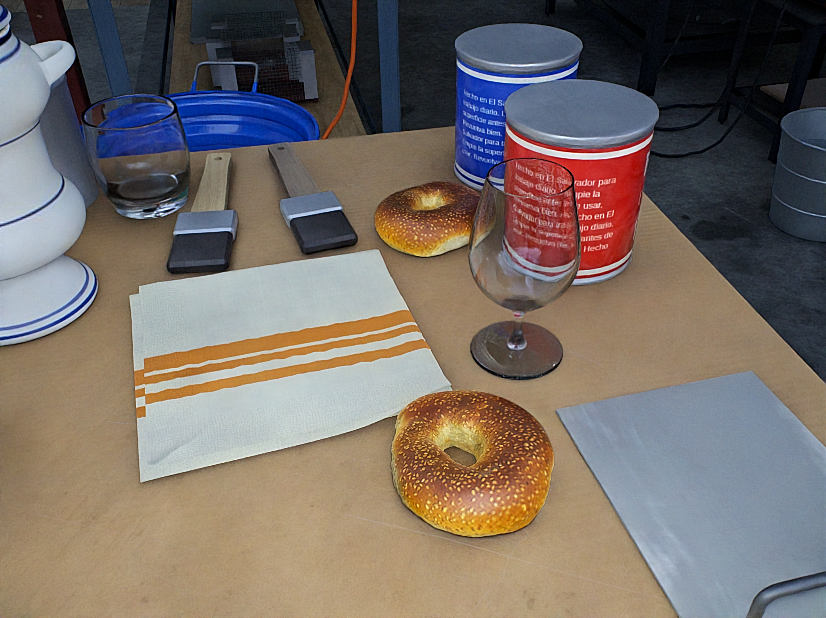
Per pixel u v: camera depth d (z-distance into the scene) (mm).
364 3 4159
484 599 401
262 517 444
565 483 461
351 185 761
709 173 2567
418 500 428
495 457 438
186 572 416
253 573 415
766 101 2708
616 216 593
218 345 560
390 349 554
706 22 3119
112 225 705
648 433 489
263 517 444
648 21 2966
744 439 484
